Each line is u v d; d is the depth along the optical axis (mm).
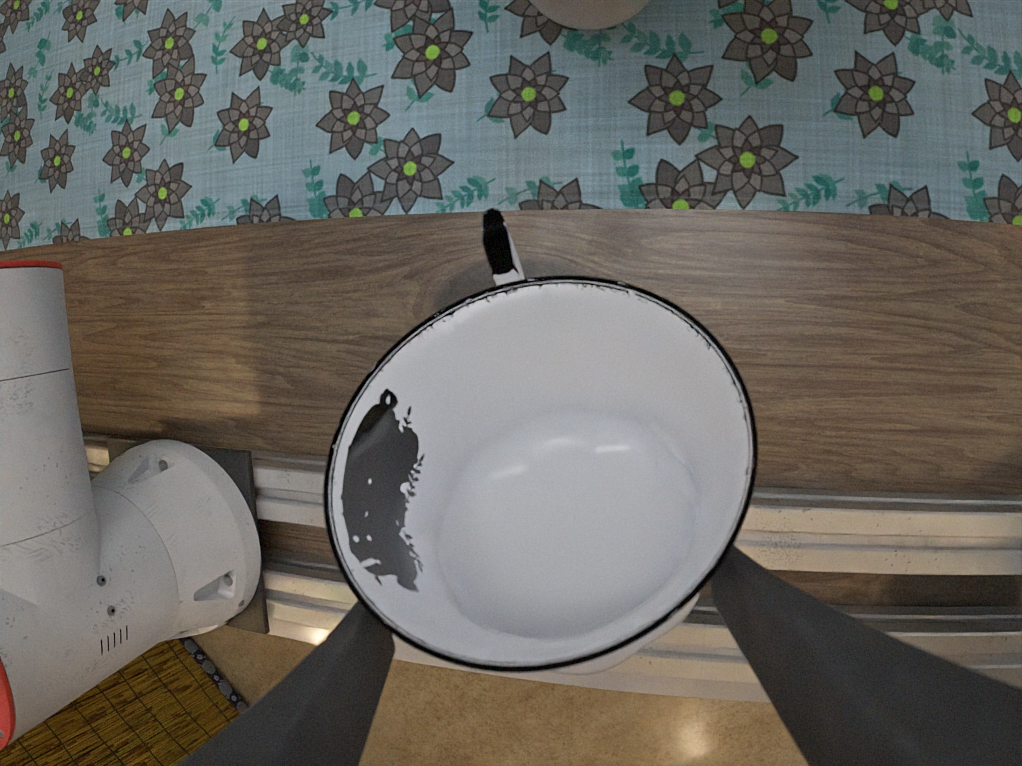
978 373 370
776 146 381
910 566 359
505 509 187
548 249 427
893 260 374
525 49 409
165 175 490
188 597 408
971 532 347
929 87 351
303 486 451
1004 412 368
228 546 434
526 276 433
